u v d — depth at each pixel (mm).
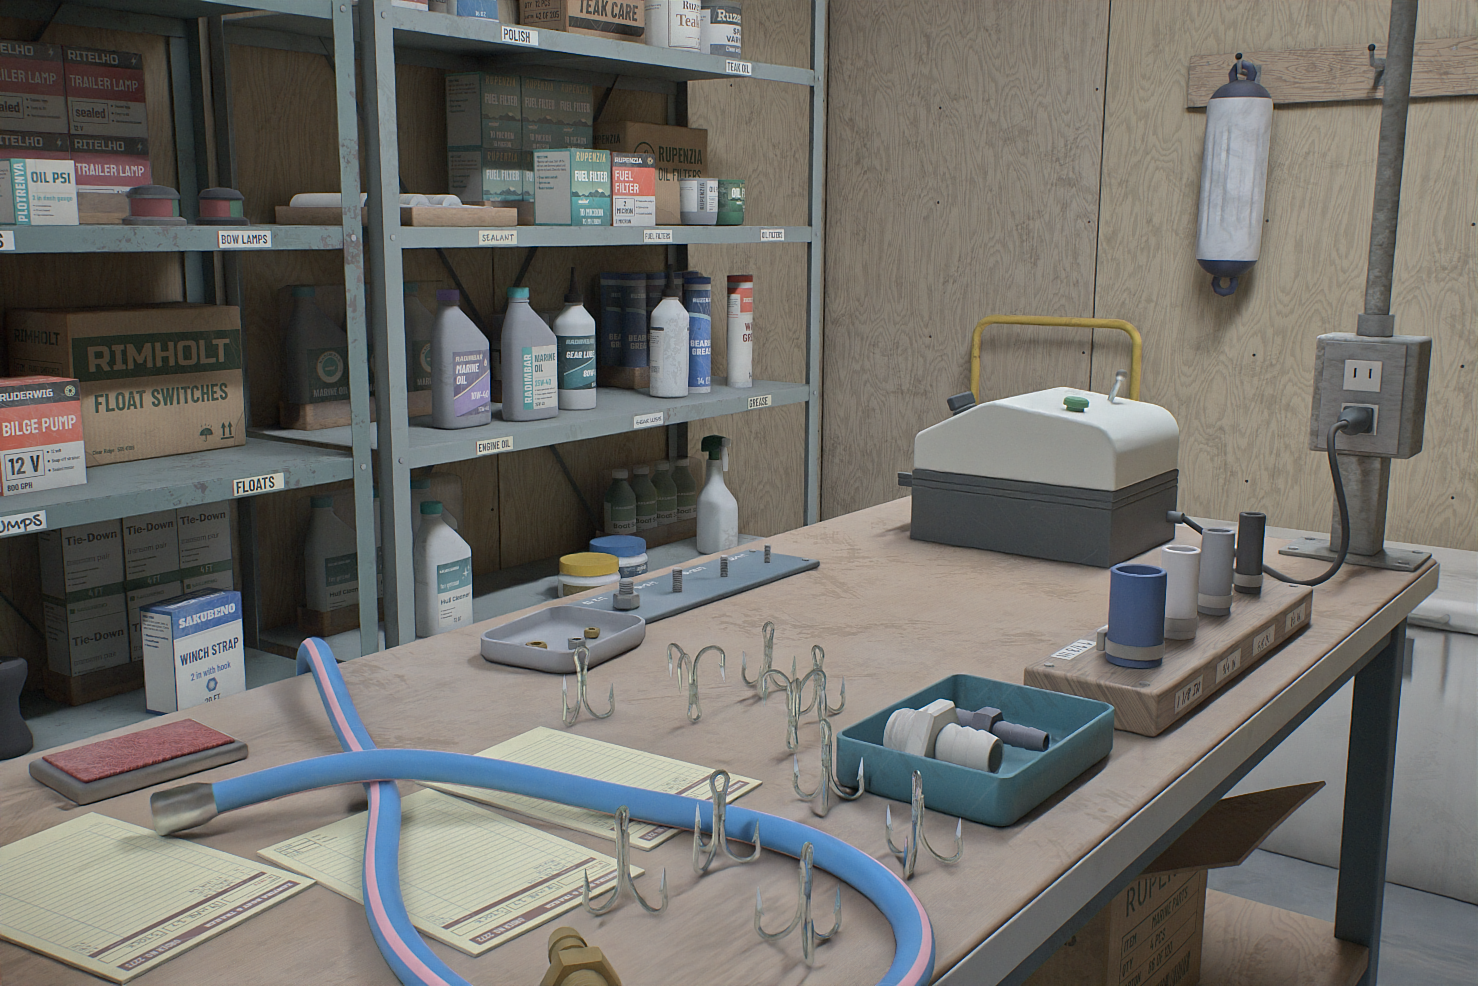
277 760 871
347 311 2171
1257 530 1140
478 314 2909
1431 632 2640
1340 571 1355
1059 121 3479
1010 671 1048
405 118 2729
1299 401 3247
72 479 1966
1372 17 3054
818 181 3132
